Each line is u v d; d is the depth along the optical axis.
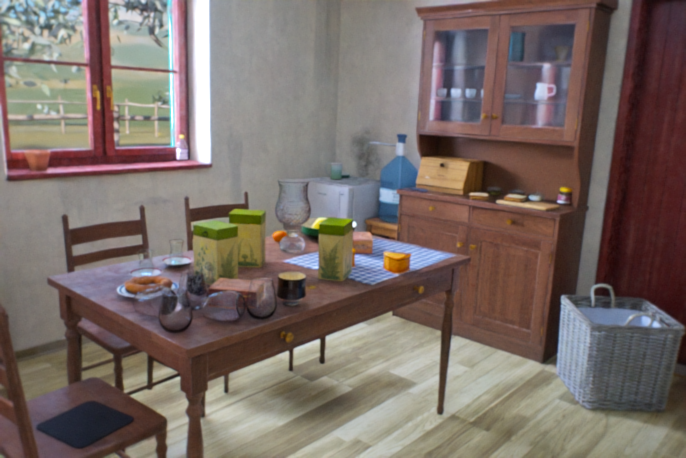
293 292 1.818
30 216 3.012
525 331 3.332
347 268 2.178
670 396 2.971
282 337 1.808
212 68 3.677
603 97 3.280
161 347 1.683
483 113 3.482
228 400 2.762
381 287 2.100
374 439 2.486
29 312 3.091
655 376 2.754
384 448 2.423
